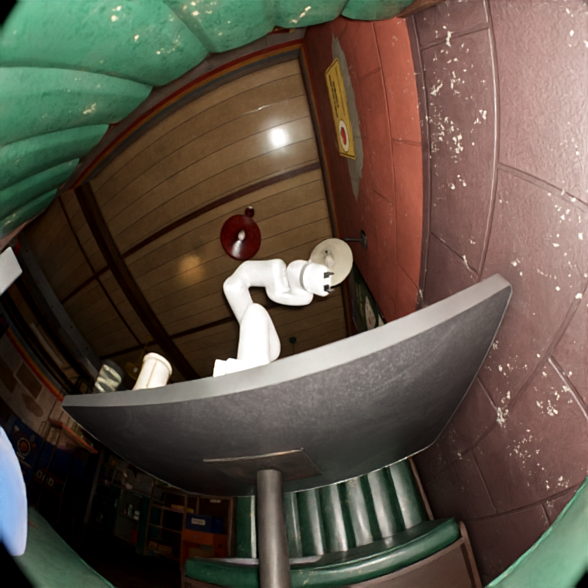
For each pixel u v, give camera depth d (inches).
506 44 4.51
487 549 9.15
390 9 8.48
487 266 12.44
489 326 11.04
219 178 75.07
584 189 3.45
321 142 63.57
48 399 103.90
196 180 73.69
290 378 9.91
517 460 8.71
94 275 82.39
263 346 18.14
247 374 10.69
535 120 5.11
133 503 79.18
